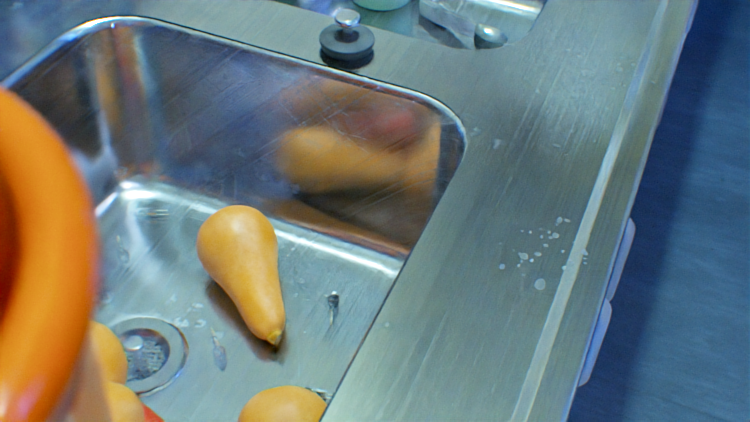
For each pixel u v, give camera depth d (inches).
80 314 5.44
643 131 25.62
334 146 29.35
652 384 62.53
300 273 30.57
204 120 30.93
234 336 28.55
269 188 31.73
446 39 41.42
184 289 29.86
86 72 29.59
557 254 22.22
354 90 27.64
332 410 18.68
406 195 29.40
